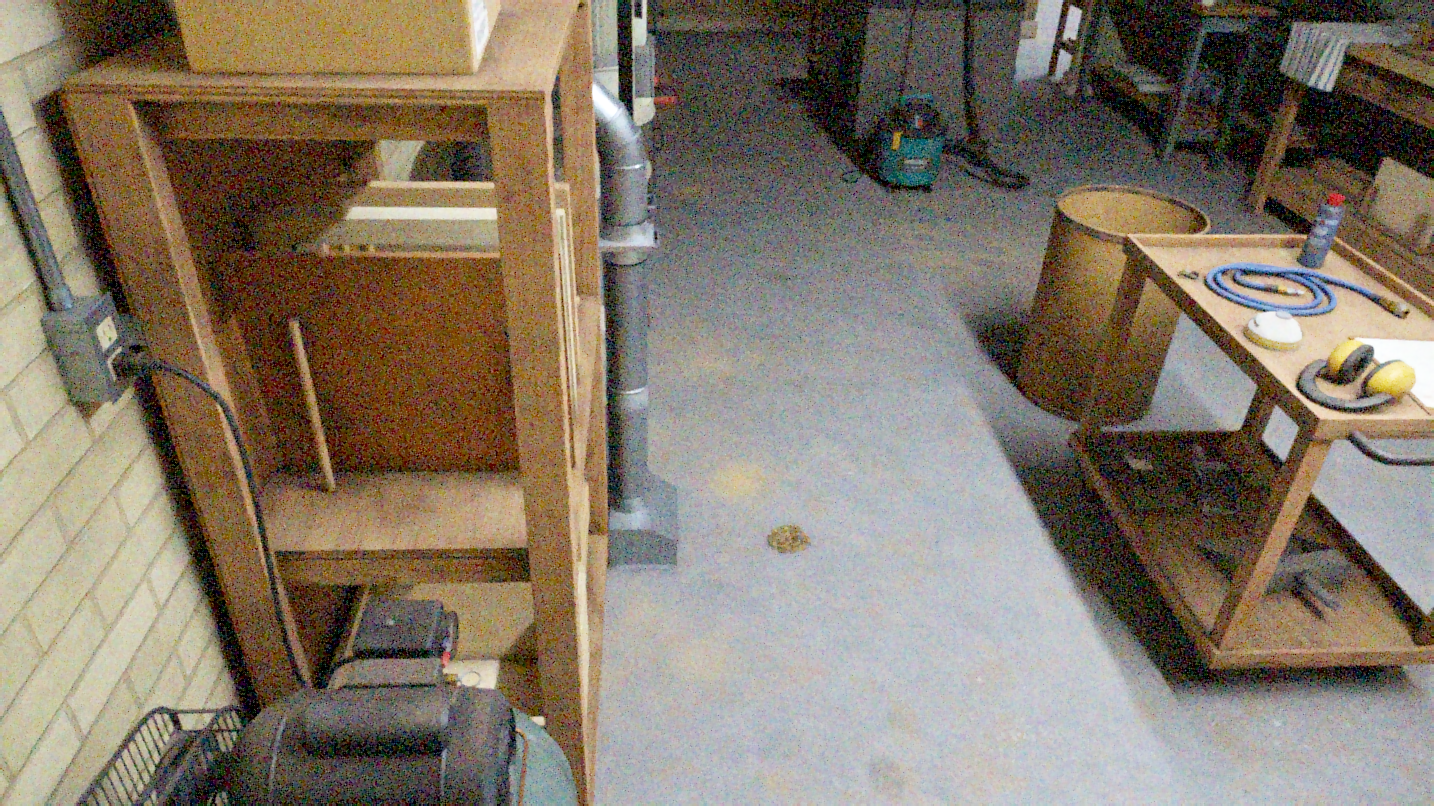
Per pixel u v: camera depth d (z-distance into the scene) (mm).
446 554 1409
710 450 3003
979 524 2739
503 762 1008
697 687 2215
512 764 1074
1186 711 2199
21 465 986
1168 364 3547
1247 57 5089
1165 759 2088
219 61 1029
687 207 4711
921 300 3930
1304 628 2219
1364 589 2336
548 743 1355
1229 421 3233
